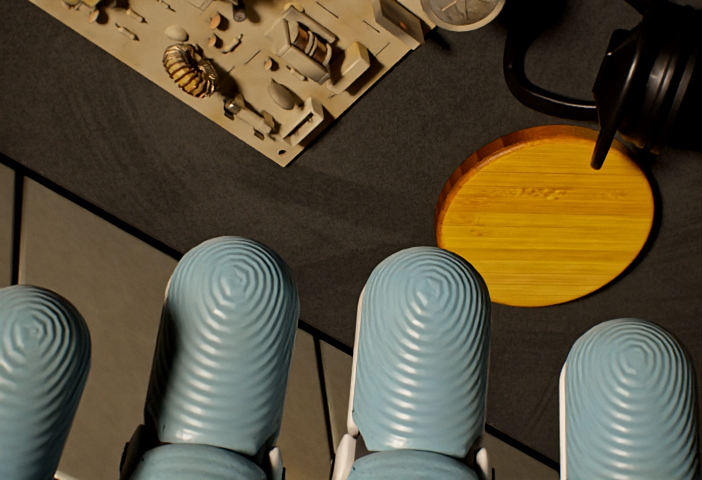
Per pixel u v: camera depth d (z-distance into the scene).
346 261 0.752
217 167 0.712
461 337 0.183
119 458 0.627
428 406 0.180
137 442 0.173
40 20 0.659
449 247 0.740
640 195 0.733
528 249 0.745
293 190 0.724
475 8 0.614
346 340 0.781
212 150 0.707
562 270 0.755
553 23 0.686
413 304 0.183
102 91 0.683
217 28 0.667
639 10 0.662
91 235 0.705
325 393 0.753
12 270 0.656
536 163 0.716
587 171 0.722
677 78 0.658
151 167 0.709
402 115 0.706
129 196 0.717
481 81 0.700
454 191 0.722
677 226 0.760
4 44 0.664
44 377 0.156
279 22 0.662
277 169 0.716
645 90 0.650
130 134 0.697
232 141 0.705
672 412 0.177
